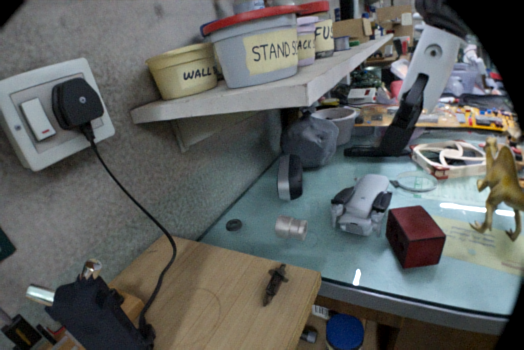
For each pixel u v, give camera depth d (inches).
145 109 12.88
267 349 8.90
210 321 10.41
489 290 10.96
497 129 24.02
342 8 28.25
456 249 13.71
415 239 12.07
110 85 12.55
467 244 13.76
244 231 19.83
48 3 9.21
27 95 8.33
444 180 19.65
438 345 13.09
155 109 12.52
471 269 12.33
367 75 58.71
